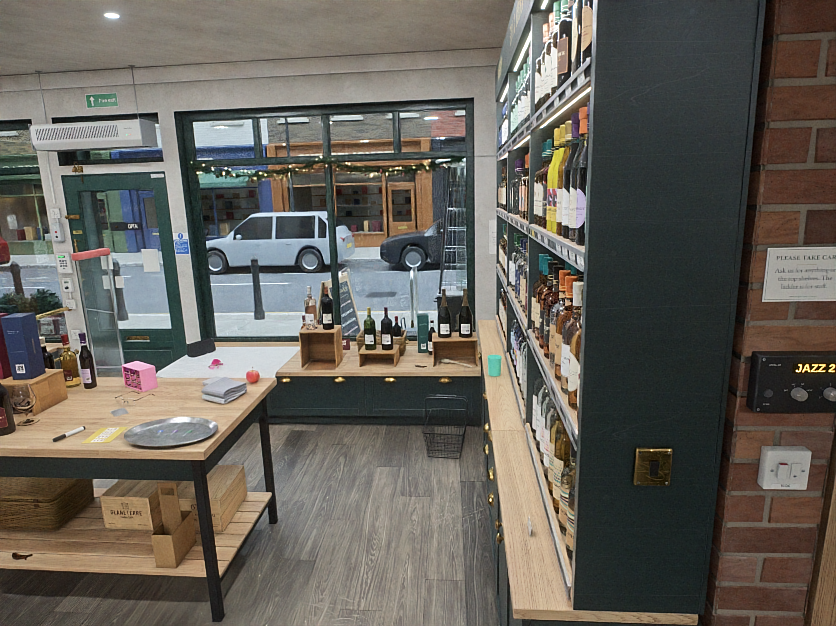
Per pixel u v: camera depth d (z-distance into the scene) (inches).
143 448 84.73
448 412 161.37
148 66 174.17
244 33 142.55
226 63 172.24
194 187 191.18
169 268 193.37
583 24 43.23
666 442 43.93
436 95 172.84
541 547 56.79
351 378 165.78
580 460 44.91
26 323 99.05
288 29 140.37
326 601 96.64
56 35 138.42
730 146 38.66
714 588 46.71
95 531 105.62
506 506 64.37
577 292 52.22
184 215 188.46
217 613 92.18
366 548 110.87
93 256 143.97
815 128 37.92
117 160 191.38
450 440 157.93
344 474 140.52
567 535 54.69
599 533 46.23
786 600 45.97
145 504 104.33
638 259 40.94
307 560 107.72
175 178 185.86
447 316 166.32
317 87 175.36
